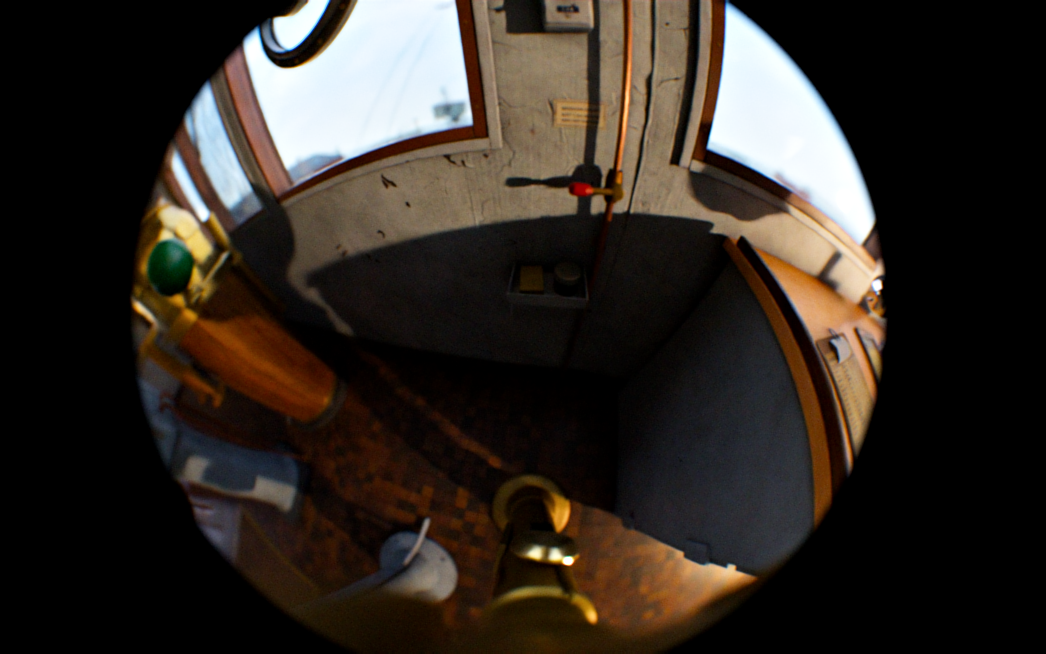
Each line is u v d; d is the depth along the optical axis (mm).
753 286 244
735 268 303
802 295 190
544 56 192
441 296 716
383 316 911
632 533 547
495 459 849
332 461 806
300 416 835
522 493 681
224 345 411
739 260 279
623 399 884
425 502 720
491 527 648
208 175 309
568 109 258
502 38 174
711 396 343
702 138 209
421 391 1082
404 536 587
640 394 723
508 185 392
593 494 701
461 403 1032
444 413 1002
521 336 828
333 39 140
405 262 613
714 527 178
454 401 1041
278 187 419
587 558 512
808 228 173
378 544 554
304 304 1030
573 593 103
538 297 470
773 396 177
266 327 635
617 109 238
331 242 582
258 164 318
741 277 286
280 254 674
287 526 478
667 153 263
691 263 402
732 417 262
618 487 679
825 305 161
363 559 482
